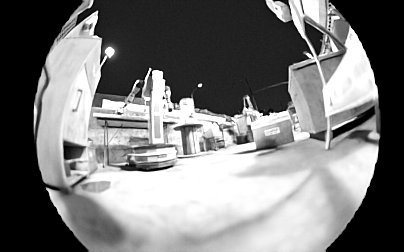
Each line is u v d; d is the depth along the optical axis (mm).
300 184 179
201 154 1931
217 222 154
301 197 126
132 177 552
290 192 172
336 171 96
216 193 316
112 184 338
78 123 246
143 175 637
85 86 274
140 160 793
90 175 350
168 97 1455
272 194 206
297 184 188
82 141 294
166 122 1722
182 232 123
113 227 67
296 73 523
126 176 558
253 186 302
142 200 254
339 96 136
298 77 515
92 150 568
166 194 331
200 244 88
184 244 86
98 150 1171
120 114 1142
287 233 55
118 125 1344
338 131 355
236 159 931
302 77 490
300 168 275
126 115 1257
